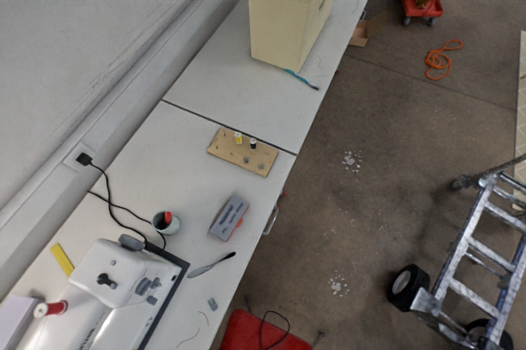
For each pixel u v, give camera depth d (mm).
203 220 903
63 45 718
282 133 1057
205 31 1326
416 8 2391
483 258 1562
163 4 995
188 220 902
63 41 714
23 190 758
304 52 1145
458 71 2204
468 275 1521
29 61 658
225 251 860
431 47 2322
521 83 2150
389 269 1529
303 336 1380
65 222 892
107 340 688
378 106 2035
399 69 2204
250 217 910
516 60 2267
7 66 620
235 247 866
